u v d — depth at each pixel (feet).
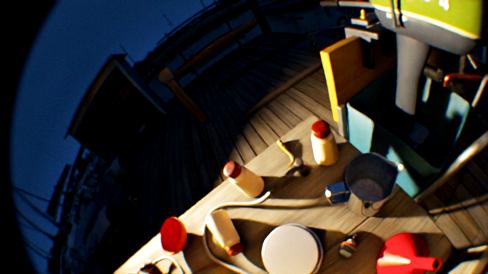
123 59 7.983
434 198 2.528
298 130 1.557
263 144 5.355
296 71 7.193
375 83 1.993
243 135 6.053
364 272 0.748
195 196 5.278
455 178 2.421
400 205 0.870
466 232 1.690
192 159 6.523
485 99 2.497
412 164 1.388
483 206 1.634
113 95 9.310
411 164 1.404
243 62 10.919
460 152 2.587
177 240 1.346
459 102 1.300
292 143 1.499
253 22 11.024
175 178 6.349
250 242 1.133
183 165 6.587
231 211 1.346
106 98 8.393
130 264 1.420
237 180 1.148
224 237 1.057
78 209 8.175
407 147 1.345
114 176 5.954
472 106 1.116
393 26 0.856
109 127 9.006
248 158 5.266
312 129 1.036
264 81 7.734
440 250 0.578
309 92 5.950
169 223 1.372
